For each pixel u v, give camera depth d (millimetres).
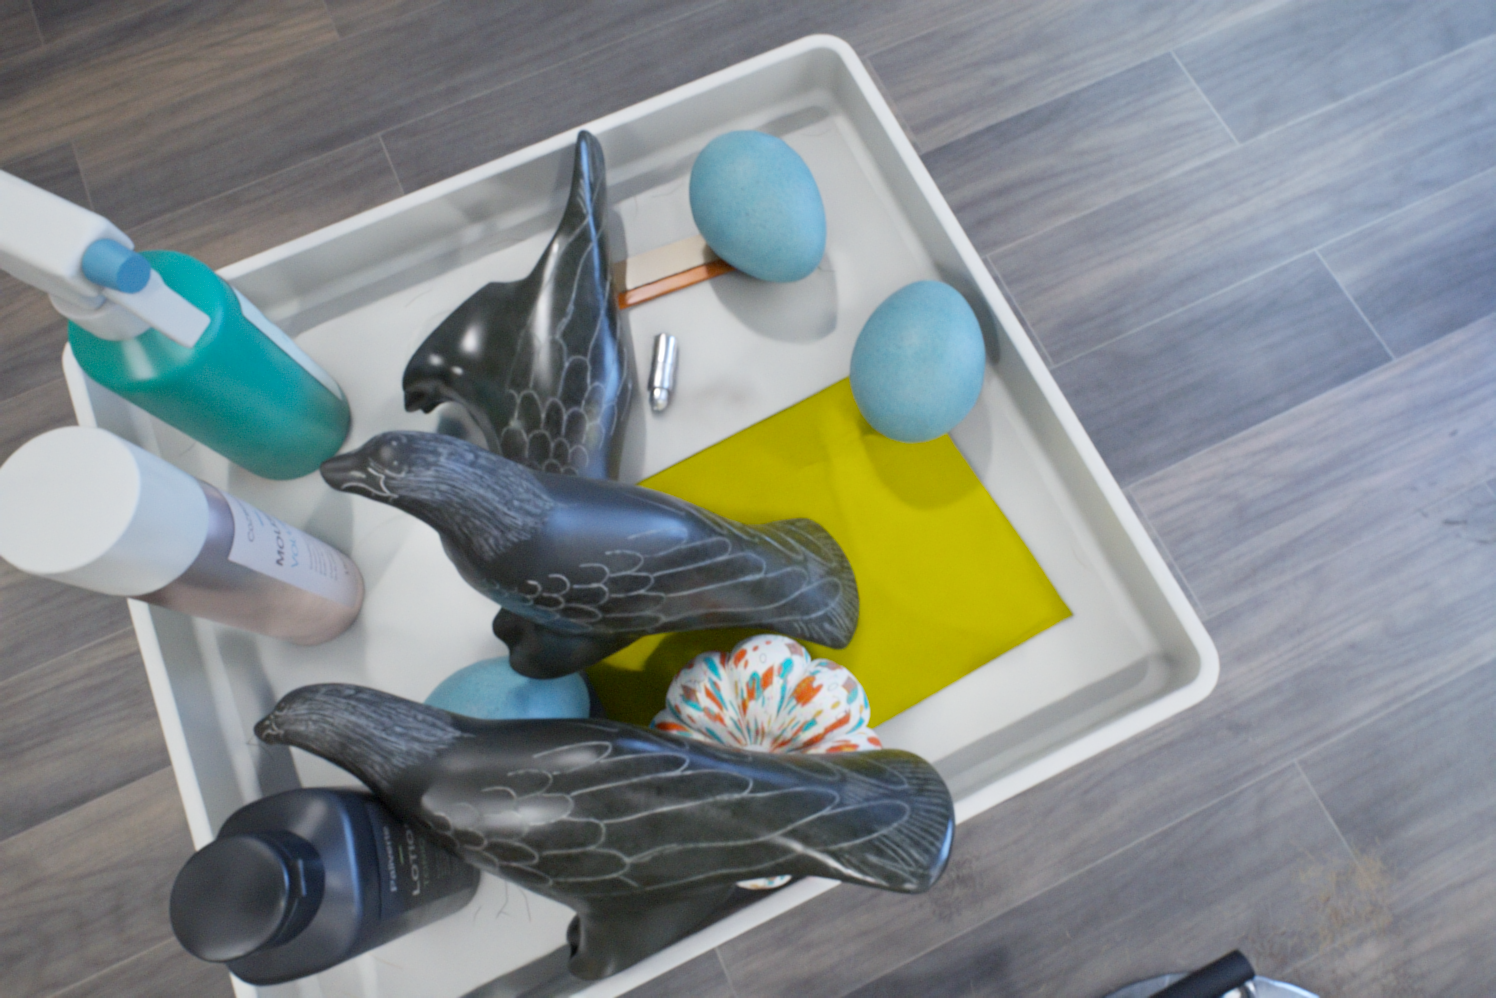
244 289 446
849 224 478
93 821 1189
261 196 1446
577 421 400
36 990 1134
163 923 1154
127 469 276
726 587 347
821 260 473
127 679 1239
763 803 305
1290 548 1266
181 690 390
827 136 493
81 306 308
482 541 273
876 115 457
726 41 1516
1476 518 1274
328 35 1531
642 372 457
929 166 1444
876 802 311
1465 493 1285
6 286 1408
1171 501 1287
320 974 383
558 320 409
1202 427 1317
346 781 404
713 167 423
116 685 1237
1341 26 1507
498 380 403
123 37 1536
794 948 1135
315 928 270
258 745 409
